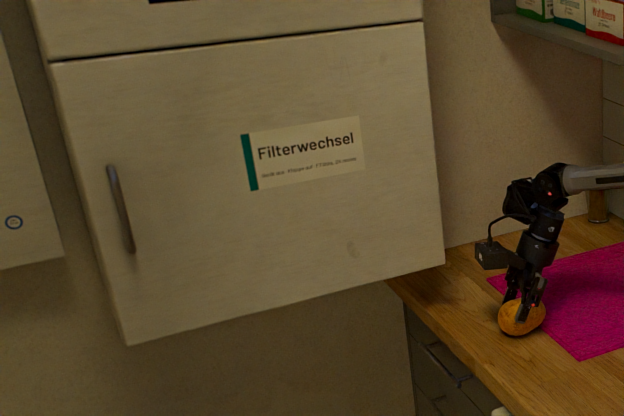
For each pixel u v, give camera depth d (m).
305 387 2.052
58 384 1.747
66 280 1.690
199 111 1.413
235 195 1.490
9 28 1.503
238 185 1.487
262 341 1.954
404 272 1.722
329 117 1.533
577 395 1.565
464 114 2.035
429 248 1.734
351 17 1.494
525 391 1.577
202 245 1.489
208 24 1.376
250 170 1.489
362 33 1.514
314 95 1.505
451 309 1.853
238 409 1.979
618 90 2.161
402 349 2.163
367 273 1.678
